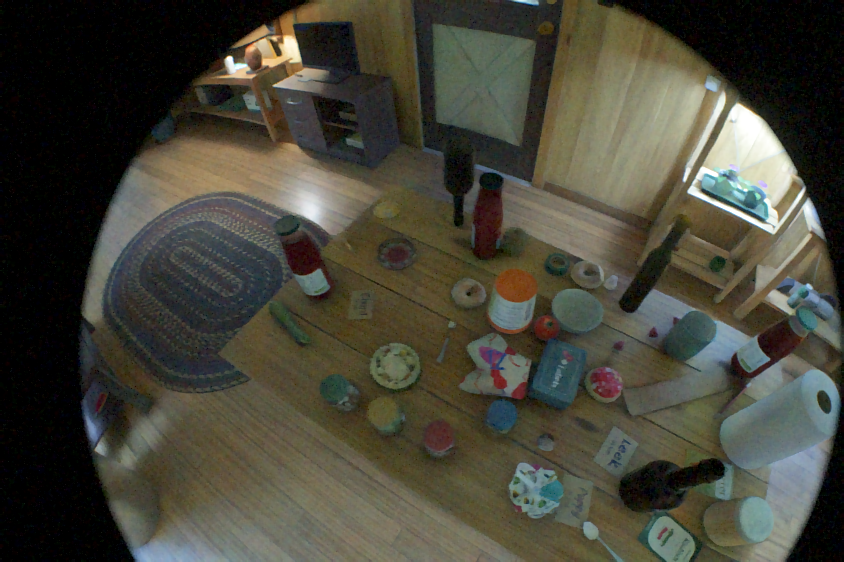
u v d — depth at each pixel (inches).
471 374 28.42
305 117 86.30
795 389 19.25
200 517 48.64
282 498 50.72
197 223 81.88
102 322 67.09
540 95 68.74
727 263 69.48
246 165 94.87
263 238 78.17
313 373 29.07
